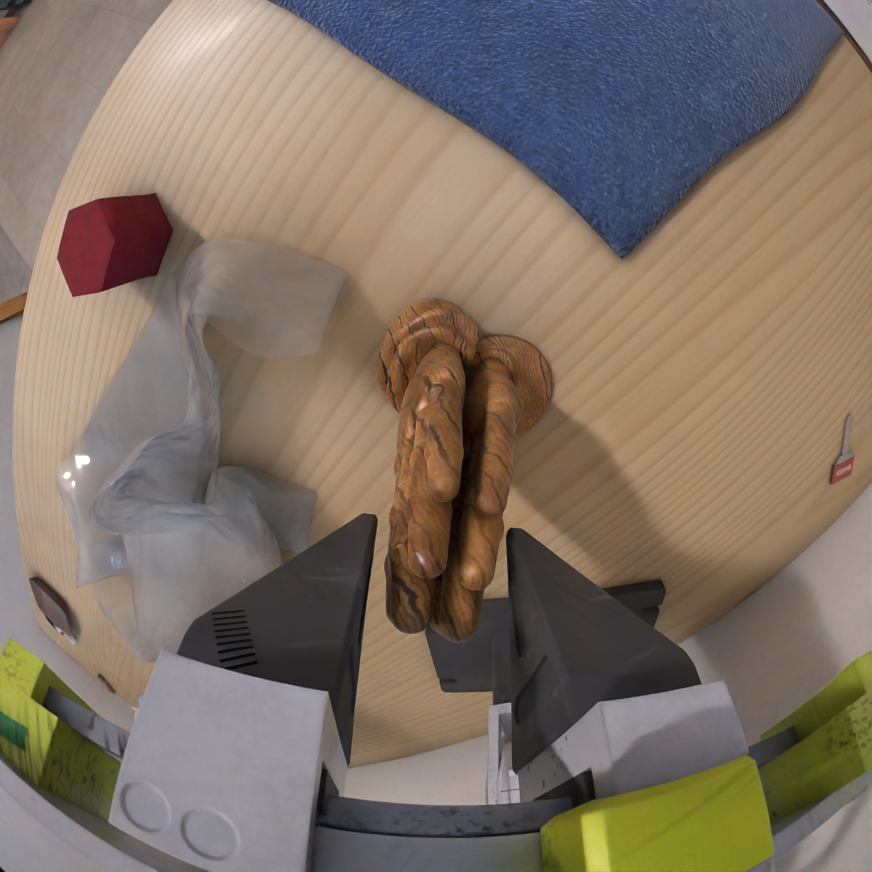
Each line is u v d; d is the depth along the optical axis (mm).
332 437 235
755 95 120
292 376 219
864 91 86
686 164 149
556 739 54
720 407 210
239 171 168
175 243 185
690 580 274
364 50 134
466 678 327
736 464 226
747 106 125
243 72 140
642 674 57
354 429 231
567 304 193
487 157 163
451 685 335
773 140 134
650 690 54
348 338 208
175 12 109
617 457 229
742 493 236
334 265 191
